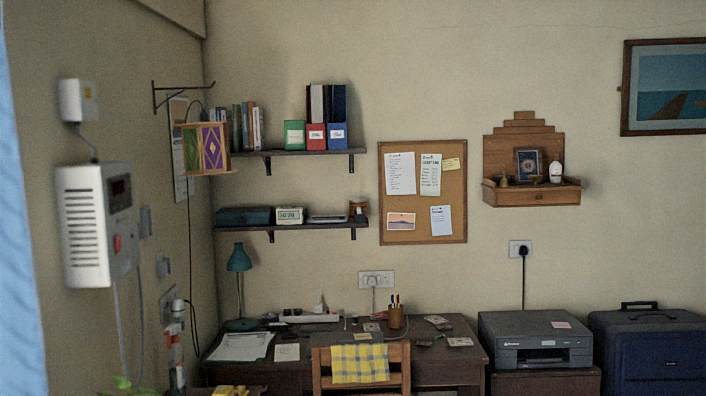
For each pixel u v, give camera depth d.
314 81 2.797
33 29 1.275
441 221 2.891
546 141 2.842
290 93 2.803
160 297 2.059
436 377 2.414
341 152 2.597
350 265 2.926
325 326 2.757
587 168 2.876
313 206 2.881
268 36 2.764
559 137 2.841
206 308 2.709
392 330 2.706
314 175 2.860
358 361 2.275
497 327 2.628
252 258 2.913
